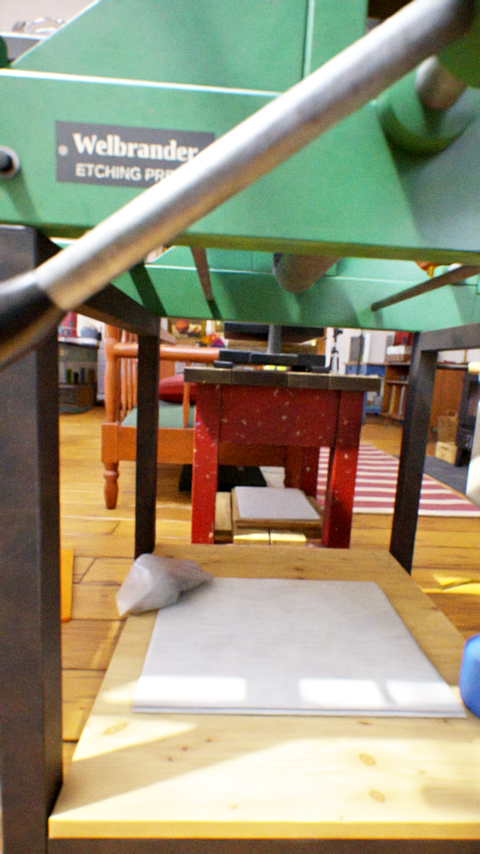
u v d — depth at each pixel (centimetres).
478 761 42.8
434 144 27.1
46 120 27.3
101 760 40.7
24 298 17.6
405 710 48.1
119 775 39.4
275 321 81.6
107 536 137.5
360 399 99.2
